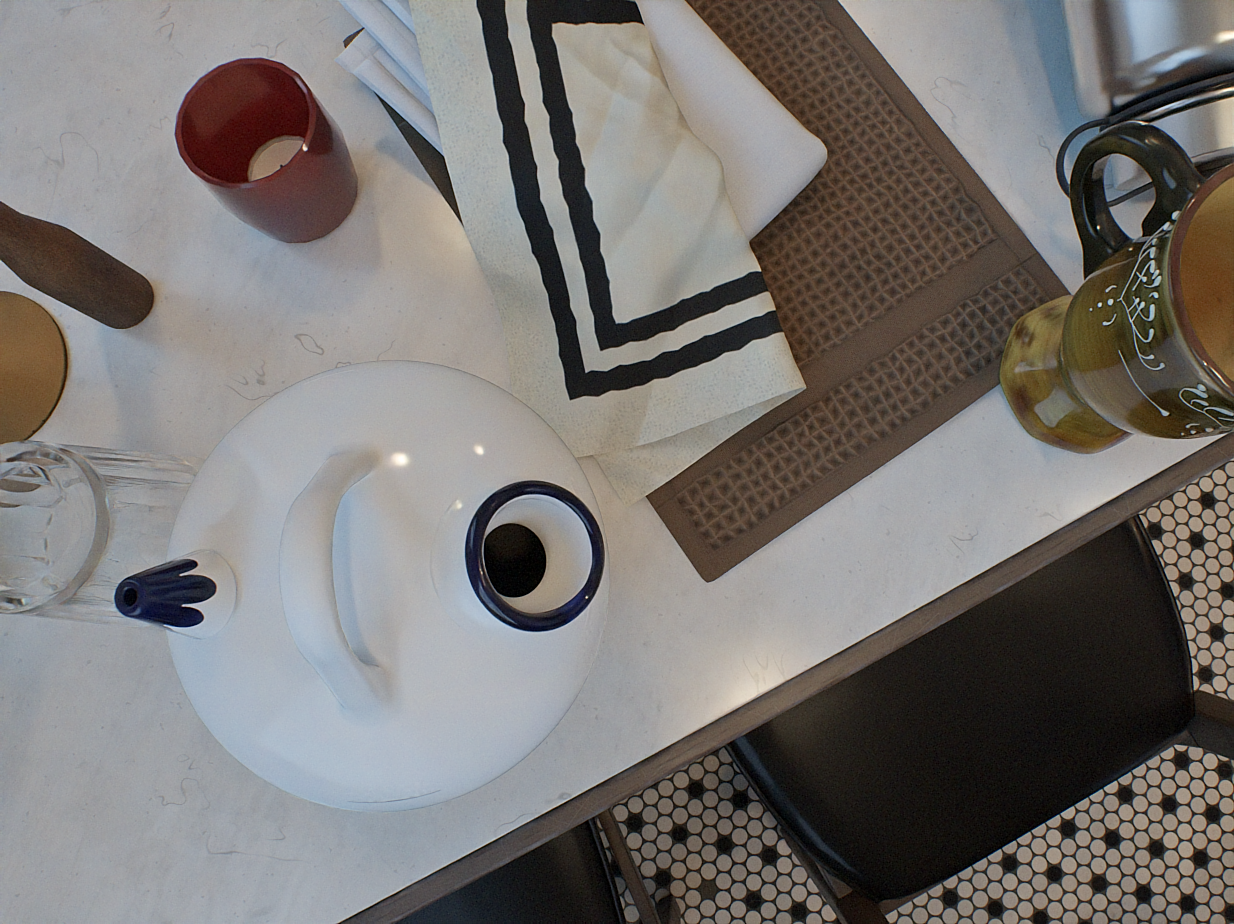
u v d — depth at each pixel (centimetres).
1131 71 32.7
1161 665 63.2
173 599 23.8
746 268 35.1
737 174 35.6
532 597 26.6
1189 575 108.4
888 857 61.2
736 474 36.3
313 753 25.8
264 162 37.4
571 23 33.3
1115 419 30.3
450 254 38.5
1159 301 25.0
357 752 25.7
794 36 39.8
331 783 26.1
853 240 38.0
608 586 28.5
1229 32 30.3
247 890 34.1
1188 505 109.9
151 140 39.8
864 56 39.5
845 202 38.3
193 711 35.3
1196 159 32.9
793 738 62.6
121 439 37.3
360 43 35.8
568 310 35.3
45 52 40.7
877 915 59.8
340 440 26.9
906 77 39.6
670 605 35.7
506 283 35.6
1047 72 39.5
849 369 37.0
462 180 33.3
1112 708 62.6
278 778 26.5
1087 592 63.9
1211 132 31.8
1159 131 26.1
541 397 36.8
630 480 36.2
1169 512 109.8
